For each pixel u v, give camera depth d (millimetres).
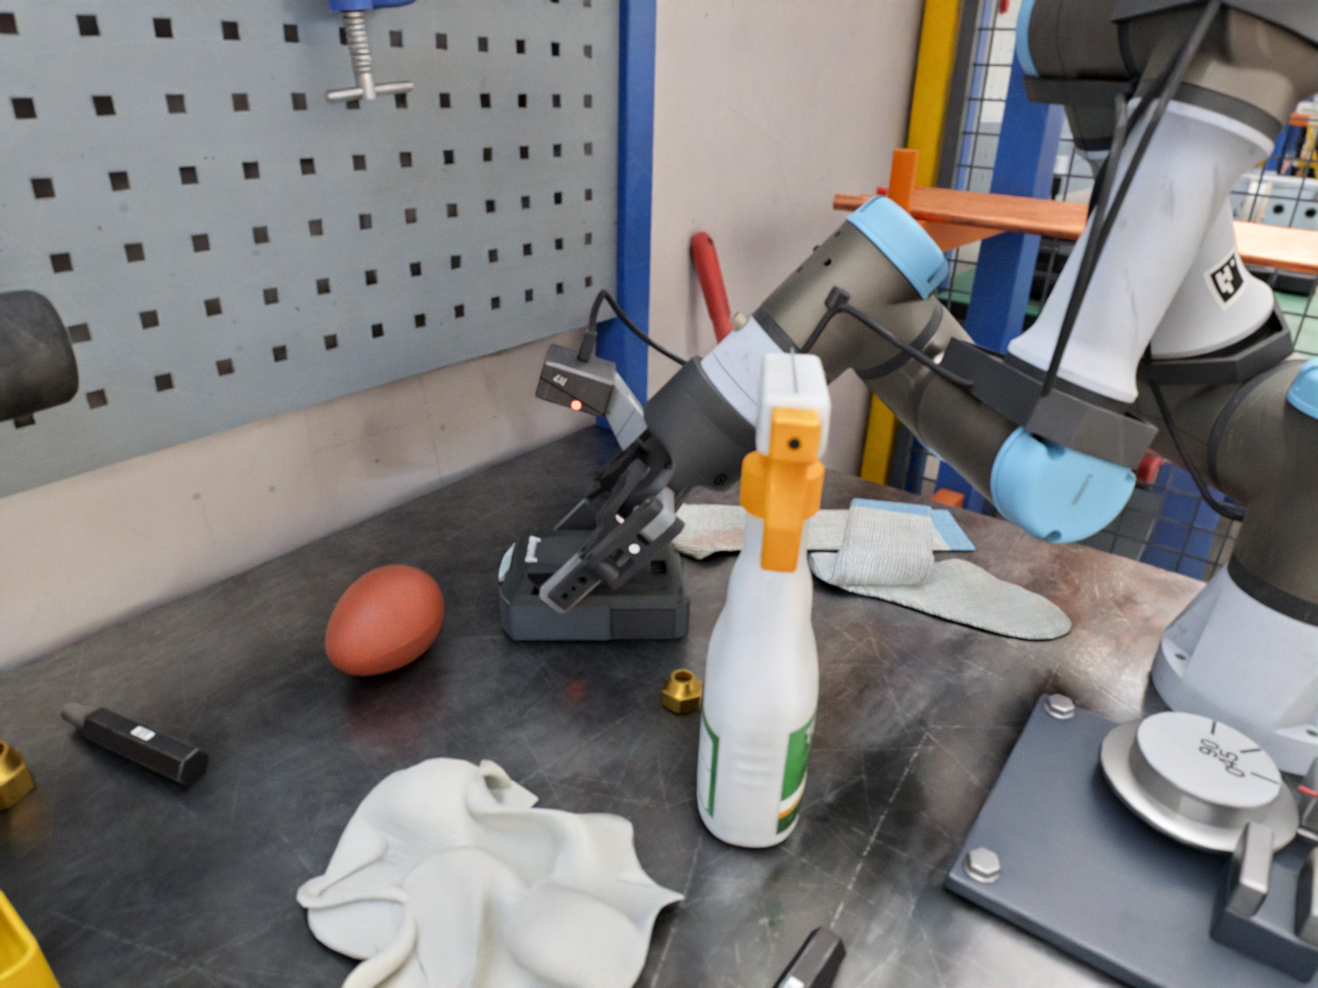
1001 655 521
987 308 1185
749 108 963
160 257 455
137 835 377
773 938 341
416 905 331
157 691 470
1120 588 596
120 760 420
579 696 478
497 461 800
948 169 1309
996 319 1183
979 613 558
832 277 444
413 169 570
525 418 814
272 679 483
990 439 393
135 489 533
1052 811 392
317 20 485
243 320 505
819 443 285
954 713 471
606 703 473
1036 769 417
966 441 412
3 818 381
